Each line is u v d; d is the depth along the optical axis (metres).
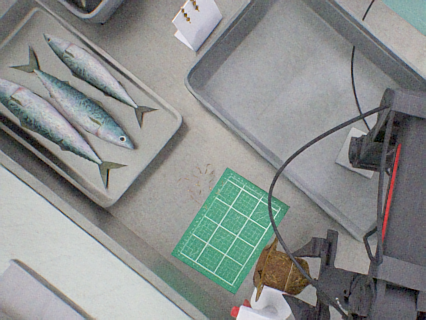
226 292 0.895
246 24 0.884
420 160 0.441
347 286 0.543
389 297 0.439
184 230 0.901
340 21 0.879
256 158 0.906
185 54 0.915
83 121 0.870
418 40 0.913
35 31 0.914
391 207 0.447
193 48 0.895
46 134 0.873
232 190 0.900
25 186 0.783
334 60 0.911
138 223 0.902
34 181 0.786
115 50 0.916
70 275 0.616
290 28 0.914
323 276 0.581
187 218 0.902
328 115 0.907
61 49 0.880
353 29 0.870
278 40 0.914
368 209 0.899
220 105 0.908
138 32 0.917
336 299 0.555
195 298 0.814
